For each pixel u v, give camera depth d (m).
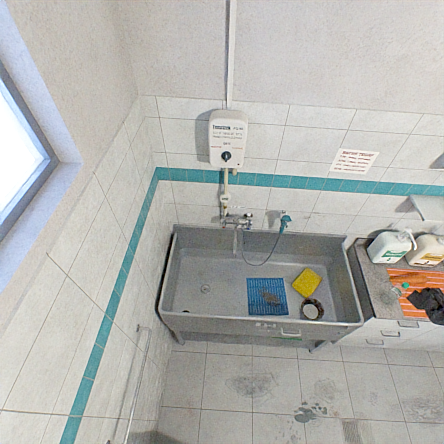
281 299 1.962
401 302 1.622
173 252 1.794
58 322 0.667
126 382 1.189
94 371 0.877
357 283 1.832
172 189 1.577
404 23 0.888
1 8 0.470
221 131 1.132
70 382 0.739
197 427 1.899
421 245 1.683
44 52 0.572
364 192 1.510
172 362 2.163
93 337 0.856
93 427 0.895
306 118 1.172
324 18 0.890
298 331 1.663
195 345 2.254
